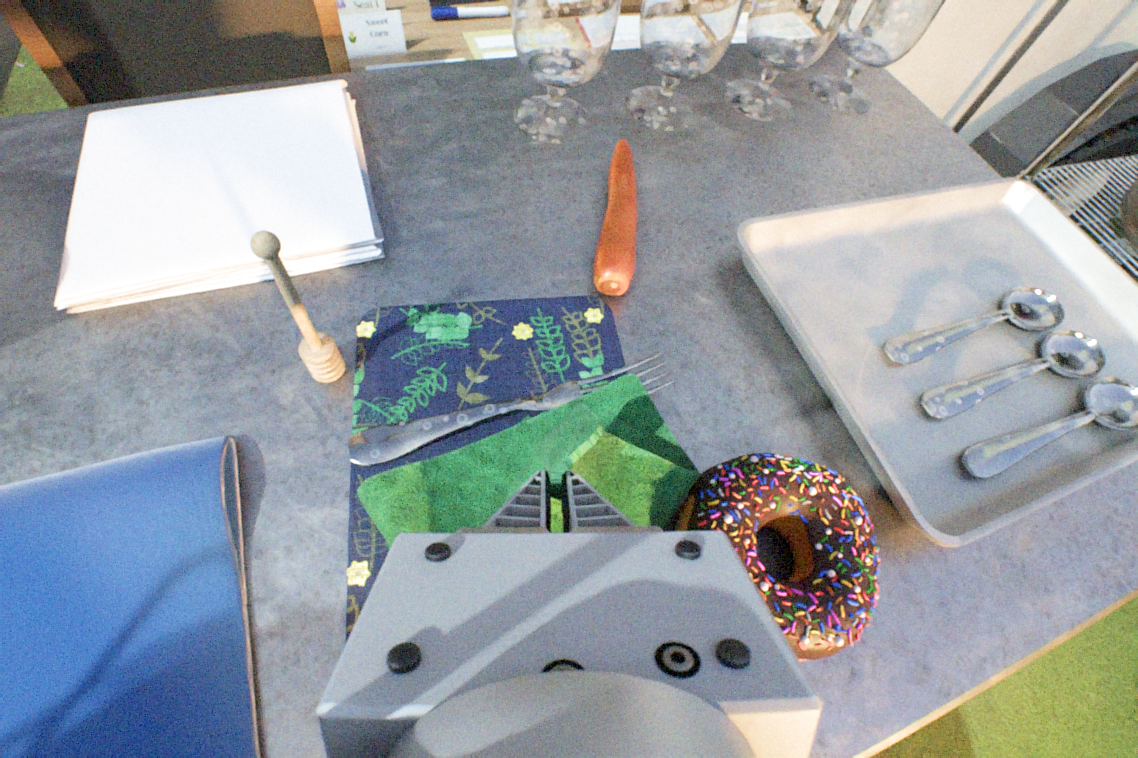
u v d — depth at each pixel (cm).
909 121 51.6
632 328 34.1
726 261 38.1
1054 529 29.9
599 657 9.0
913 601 26.9
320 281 33.5
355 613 23.9
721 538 12.6
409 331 32.1
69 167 36.5
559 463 18.8
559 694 7.1
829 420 32.1
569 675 7.5
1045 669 110.1
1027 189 44.0
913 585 27.3
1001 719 103.8
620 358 32.7
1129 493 31.7
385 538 24.0
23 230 33.2
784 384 33.1
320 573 24.7
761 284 35.6
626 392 30.4
